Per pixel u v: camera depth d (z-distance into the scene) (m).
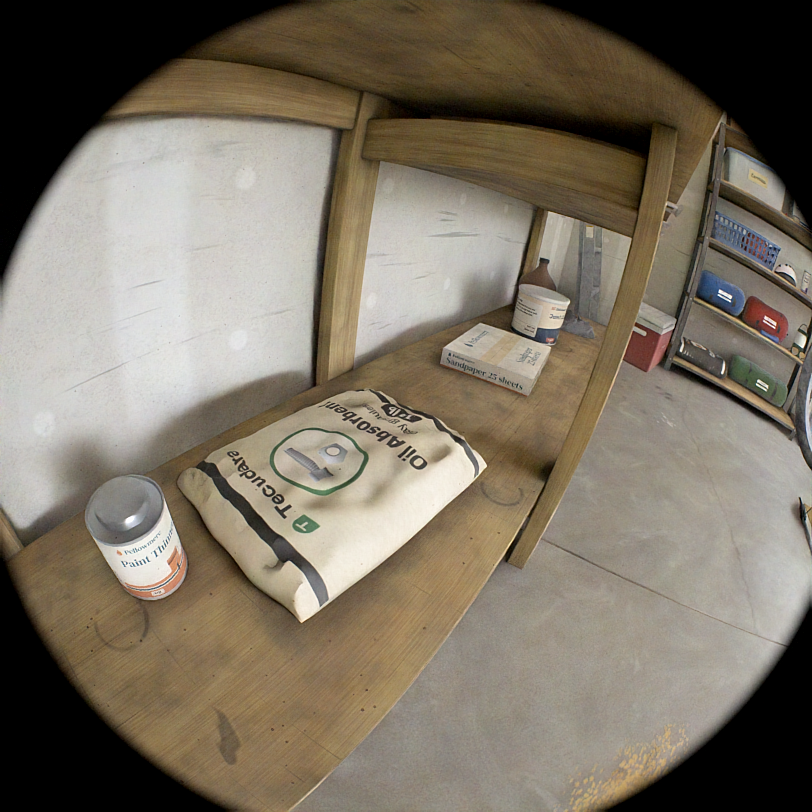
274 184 0.575
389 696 0.331
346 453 0.522
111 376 0.468
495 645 0.617
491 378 0.973
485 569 0.501
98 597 0.323
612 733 0.444
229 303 0.625
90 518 0.309
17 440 0.330
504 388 0.969
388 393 0.859
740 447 1.465
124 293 0.435
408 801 0.346
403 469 0.515
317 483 0.466
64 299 0.345
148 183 0.378
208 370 0.646
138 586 0.336
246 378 0.738
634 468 1.169
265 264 0.654
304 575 0.373
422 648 0.389
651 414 1.556
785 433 1.819
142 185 0.372
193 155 0.414
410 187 0.893
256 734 0.260
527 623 0.663
